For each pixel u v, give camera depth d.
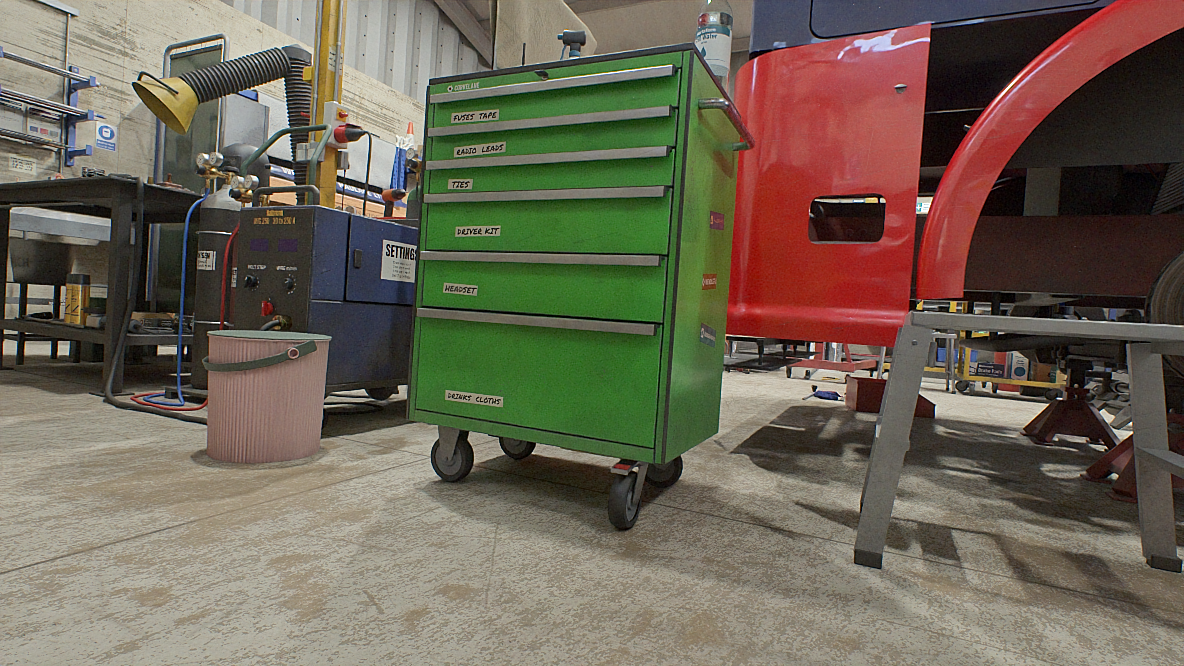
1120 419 3.497
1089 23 1.447
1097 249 2.061
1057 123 1.712
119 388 2.439
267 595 0.900
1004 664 0.848
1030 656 0.874
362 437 1.979
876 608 0.994
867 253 1.671
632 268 1.261
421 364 1.504
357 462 1.670
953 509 1.608
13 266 3.136
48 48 4.654
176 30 5.463
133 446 1.678
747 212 1.877
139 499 1.266
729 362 2.211
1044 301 2.418
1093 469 2.072
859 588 1.068
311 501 1.327
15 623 0.783
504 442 1.835
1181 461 1.142
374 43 7.604
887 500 1.159
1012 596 1.078
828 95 1.736
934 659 0.848
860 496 1.674
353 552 1.074
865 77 1.684
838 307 1.709
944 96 2.260
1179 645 0.938
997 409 4.123
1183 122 1.594
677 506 1.470
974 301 2.872
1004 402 4.652
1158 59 1.618
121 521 1.143
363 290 2.090
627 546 1.190
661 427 1.228
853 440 2.545
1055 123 1.714
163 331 2.814
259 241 2.016
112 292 2.402
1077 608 1.047
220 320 2.429
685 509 1.451
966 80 2.196
